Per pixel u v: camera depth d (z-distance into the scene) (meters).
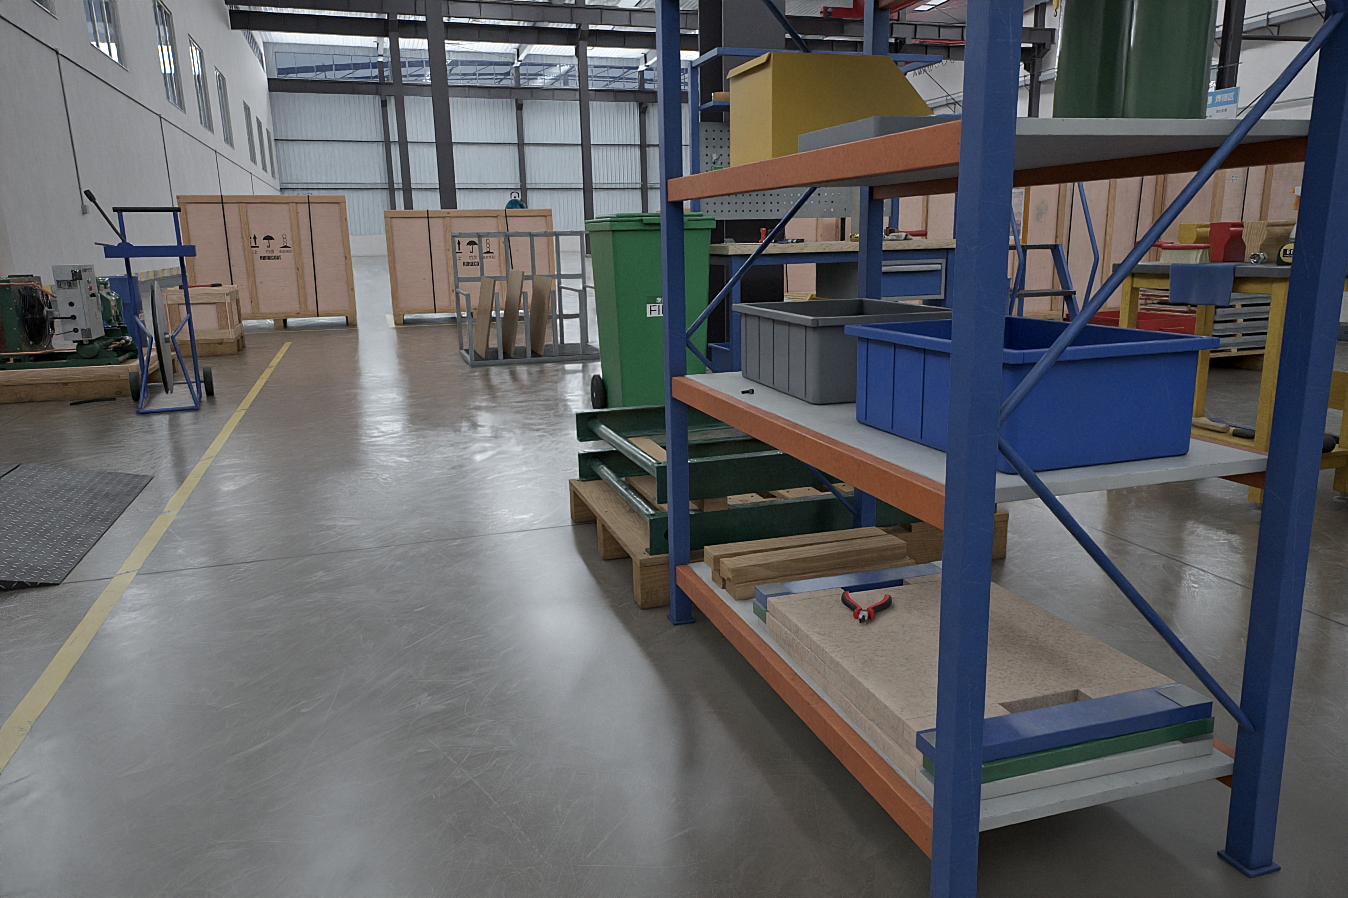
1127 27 1.236
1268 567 1.220
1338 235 1.117
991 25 0.929
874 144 1.156
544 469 3.599
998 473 1.158
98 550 2.758
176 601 2.350
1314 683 1.820
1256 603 1.241
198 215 9.263
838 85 1.748
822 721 1.444
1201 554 2.531
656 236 4.159
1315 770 1.535
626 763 1.582
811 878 1.295
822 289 4.895
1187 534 2.695
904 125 1.404
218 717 1.772
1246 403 4.613
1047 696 1.345
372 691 1.856
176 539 2.843
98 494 3.270
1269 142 1.181
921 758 1.254
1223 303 2.887
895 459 1.239
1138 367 1.172
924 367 1.290
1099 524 2.799
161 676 1.946
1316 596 2.237
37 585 2.473
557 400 5.121
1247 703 1.269
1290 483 1.181
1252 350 5.536
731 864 1.326
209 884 1.315
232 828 1.437
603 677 1.891
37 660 2.038
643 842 1.377
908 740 1.271
